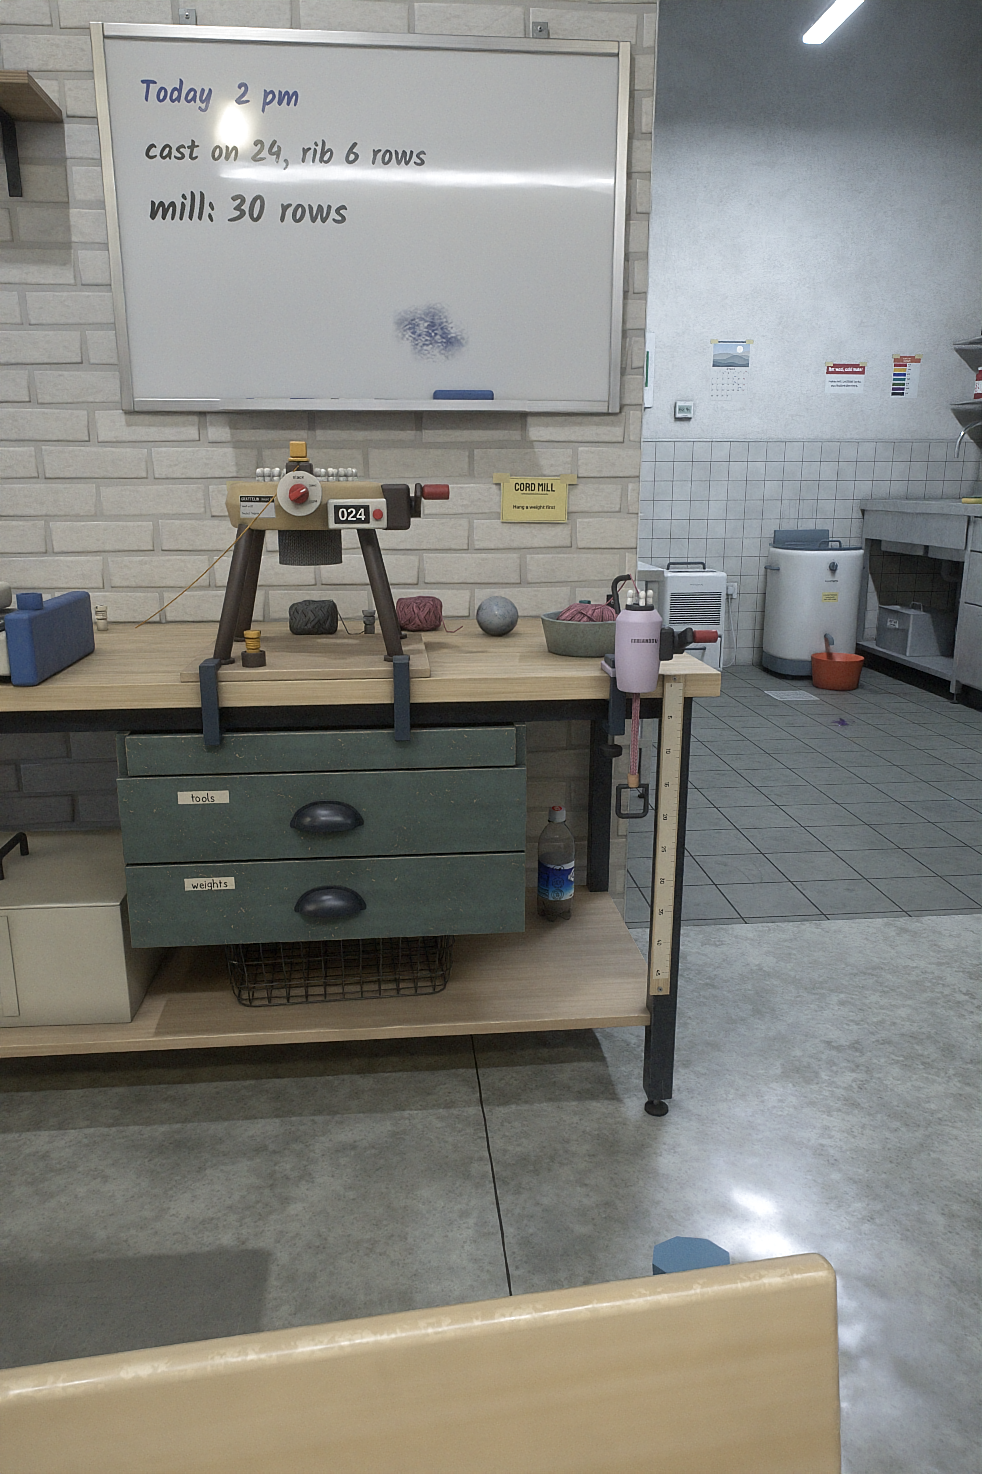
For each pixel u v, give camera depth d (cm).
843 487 534.0
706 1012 193.1
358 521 135.1
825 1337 24.0
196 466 185.2
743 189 494.2
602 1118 161.1
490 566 194.5
